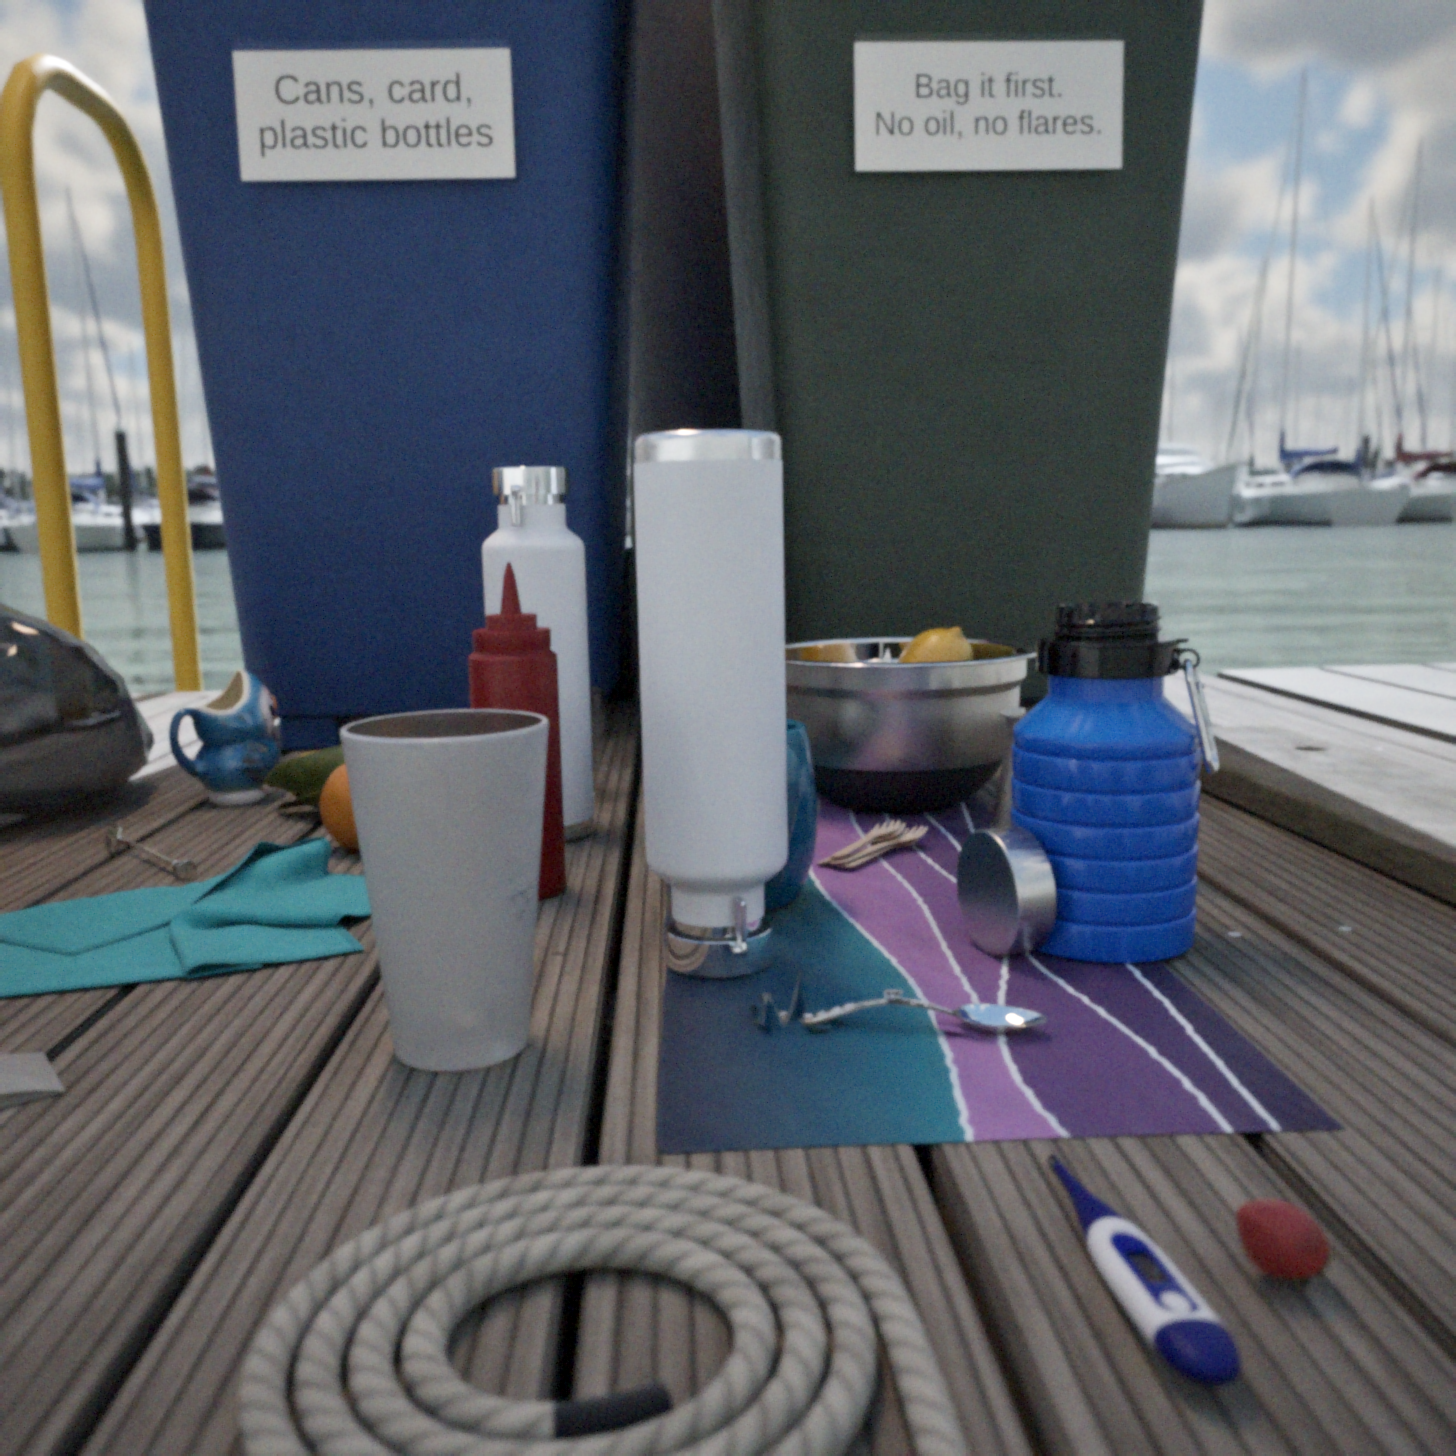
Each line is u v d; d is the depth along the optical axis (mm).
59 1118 552
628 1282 423
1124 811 688
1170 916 703
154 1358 392
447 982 576
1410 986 670
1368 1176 483
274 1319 387
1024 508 1403
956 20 1305
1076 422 1389
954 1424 340
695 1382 374
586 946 757
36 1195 489
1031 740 711
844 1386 352
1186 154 1364
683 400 2032
